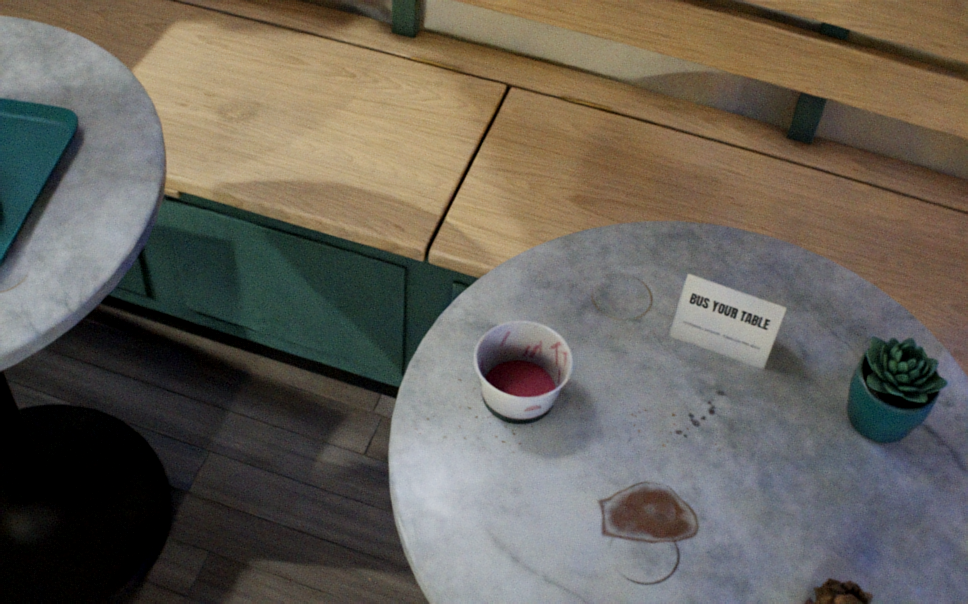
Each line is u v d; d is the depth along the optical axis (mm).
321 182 1781
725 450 1170
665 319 1267
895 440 1176
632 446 1167
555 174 1818
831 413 1204
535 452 1157
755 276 1312
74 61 1472
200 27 1991
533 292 1280
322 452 2022
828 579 1071
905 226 1796
